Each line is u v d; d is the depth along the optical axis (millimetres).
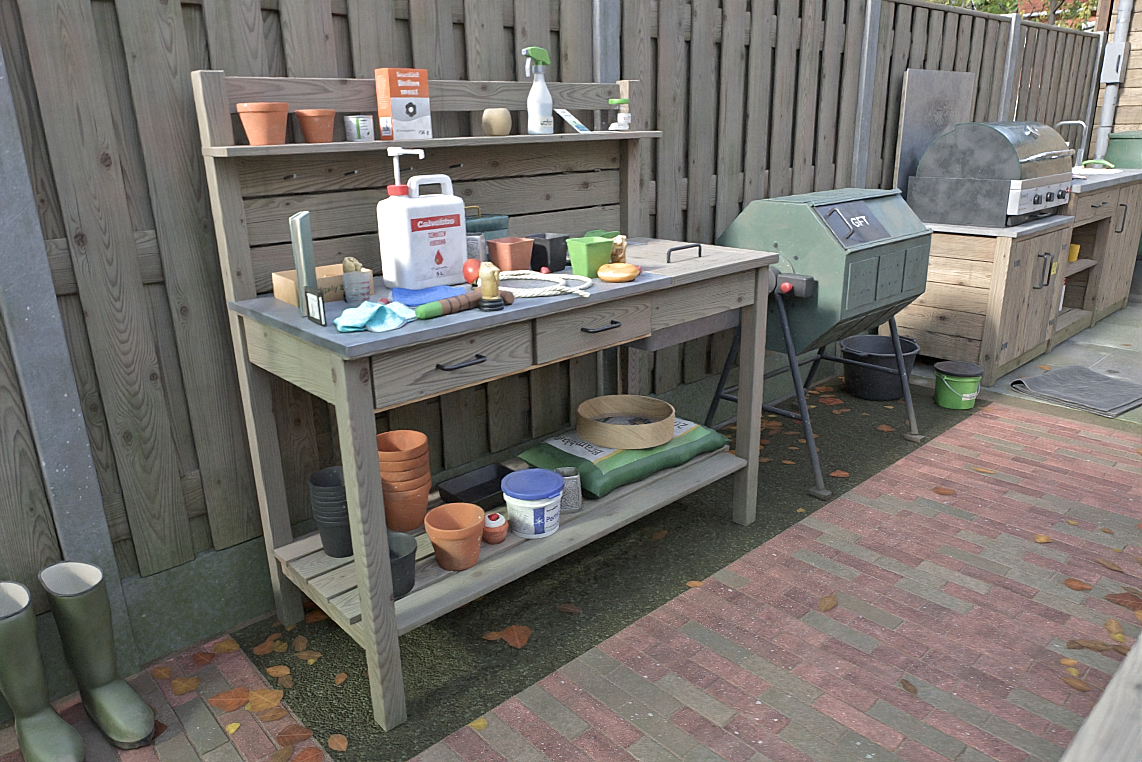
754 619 2120
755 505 2612
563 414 2875
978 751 1657
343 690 1889
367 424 1548
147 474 1907
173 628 2038
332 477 2048
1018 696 1810
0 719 1807
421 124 2023
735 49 3036
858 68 3652
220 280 1926
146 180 1782
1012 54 4722
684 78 2925
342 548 1996
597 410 2623
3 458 1697
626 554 2456
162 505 1947
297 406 2133
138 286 1805
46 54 1596
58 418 1729
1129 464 2986
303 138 1988
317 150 1805
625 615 2152
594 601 2219
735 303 2308
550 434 2816
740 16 3014
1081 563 2339
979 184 3767
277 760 1677
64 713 1830
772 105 3294
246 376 1908
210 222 1881
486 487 2374
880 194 2910
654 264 2204
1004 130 3698
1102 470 2943
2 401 1674
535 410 2733
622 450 2362
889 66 3898
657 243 2581
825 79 3490
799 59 3350
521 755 1679
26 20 1562
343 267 1793
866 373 3684
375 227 2094
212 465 2011
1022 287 3869
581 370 2843
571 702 1832
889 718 1755
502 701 1841
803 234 2666
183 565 2021
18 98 1606
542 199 2457
